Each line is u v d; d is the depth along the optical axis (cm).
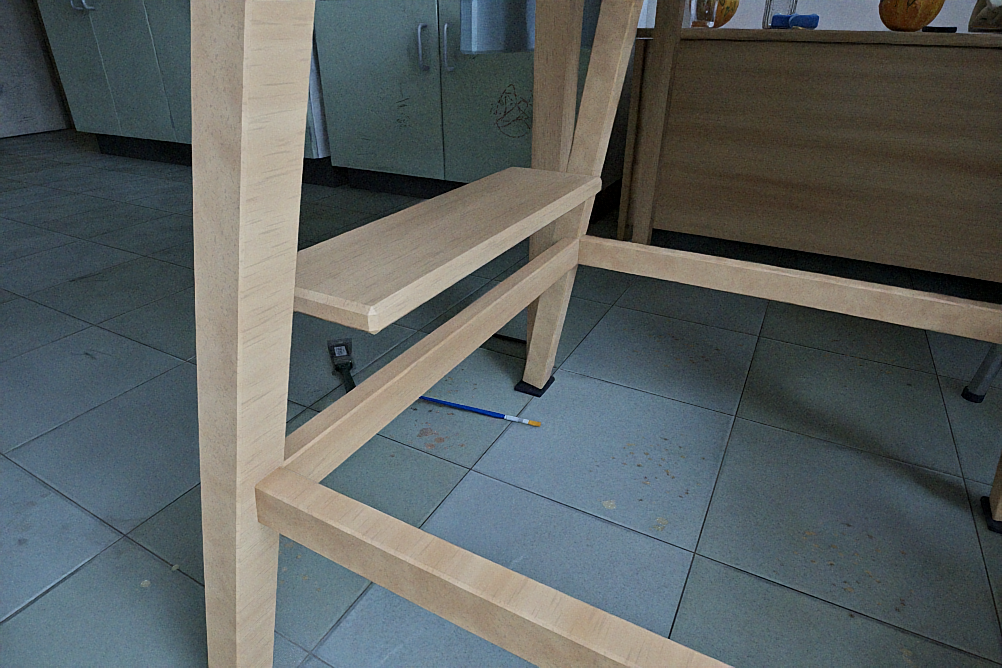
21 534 55.4
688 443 68.6
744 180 114.4
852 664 44.2
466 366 84.4
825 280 52.9
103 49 196.6
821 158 106.3
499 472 64.1
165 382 80.2
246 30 18.4
